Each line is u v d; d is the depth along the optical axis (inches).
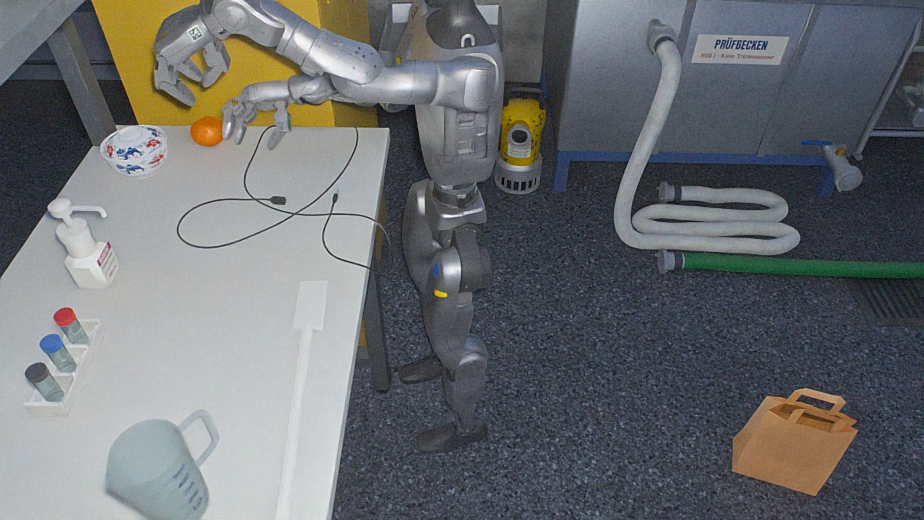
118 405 34.99
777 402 62.91
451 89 38.91
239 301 40.38
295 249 43.69
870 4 79.18
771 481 67.98
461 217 52.36
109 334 38.42
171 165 50.15
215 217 45.90
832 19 81.45
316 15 50.97
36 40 24.29
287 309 39.96
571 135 94.36
